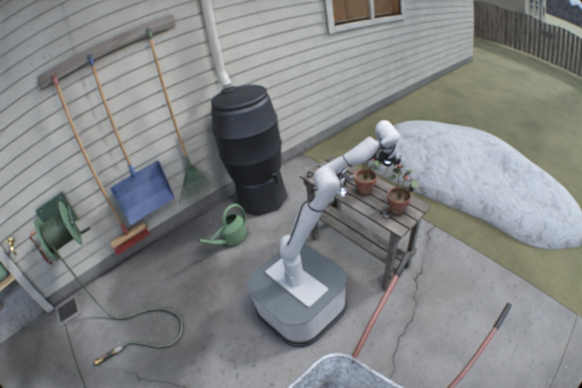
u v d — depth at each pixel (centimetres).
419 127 293.3
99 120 180.9
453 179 239.8
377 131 120.6
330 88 313.8
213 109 213.3
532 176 210.6
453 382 96.0
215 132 220.8
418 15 357.9
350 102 343.3
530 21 549.4
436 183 246.3
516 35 615.4
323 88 306.6
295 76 277.2
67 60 143.5
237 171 233.5
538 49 578.1
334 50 292.9
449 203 239.6
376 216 166.3
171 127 222.2
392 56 358.5
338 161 126.9
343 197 181.5
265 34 236.7
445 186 241.8
